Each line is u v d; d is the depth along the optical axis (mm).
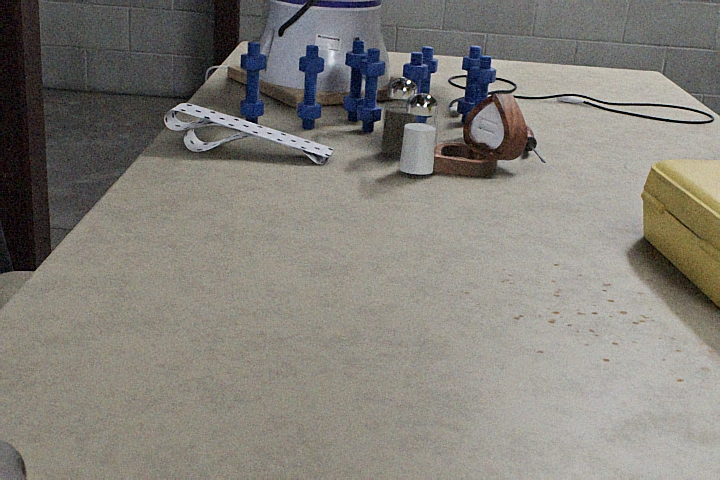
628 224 899
